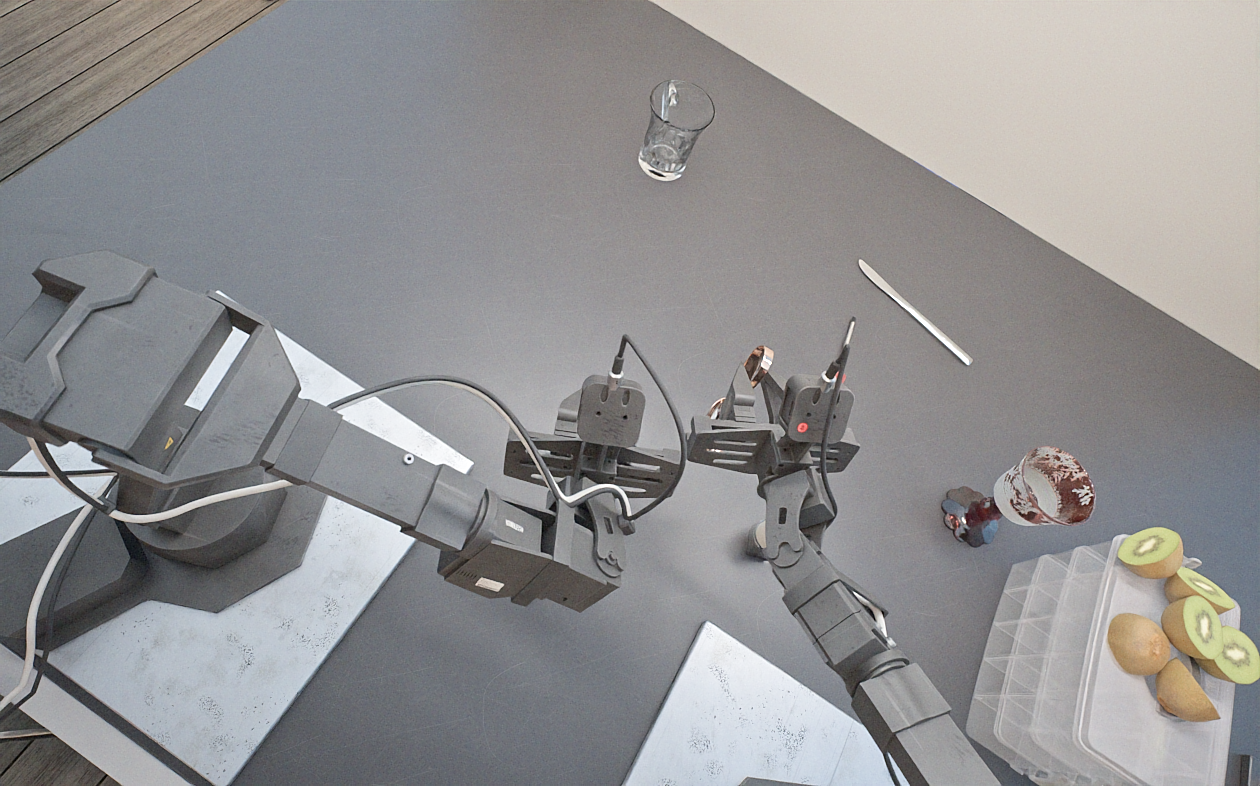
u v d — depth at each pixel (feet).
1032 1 3.075
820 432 1.717
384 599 2.390
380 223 3.036
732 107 3.827
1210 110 3.030
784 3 3.667
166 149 2.973
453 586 2.455
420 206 3.118
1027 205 3.795
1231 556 3.217
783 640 2.616
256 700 2.144
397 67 3.445
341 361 2.727
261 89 3.214
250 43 3.318
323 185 3.060
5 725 4.008
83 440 1.077
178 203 2.875
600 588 1.564
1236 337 3.732
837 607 1.486
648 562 2.637
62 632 2.092
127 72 6.113
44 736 2.263
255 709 2.134
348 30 3.483
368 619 2.353
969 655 2.743
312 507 2.394
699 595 2.623
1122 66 3.079
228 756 2.069
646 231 3.326
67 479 1.531
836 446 1.963
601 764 2.311
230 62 3.244
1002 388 3.365
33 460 2.303
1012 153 3.626
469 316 2.930
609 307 3.096
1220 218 3.333
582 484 1.689
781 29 3.783
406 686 2.291
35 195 2.760
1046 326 3.605
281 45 3.352
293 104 3.215
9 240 2.660
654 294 3.177
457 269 3.017
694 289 3.236
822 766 2.403
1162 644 2.145
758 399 3.050
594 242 3.233
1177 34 2.892
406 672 2.308
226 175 2.980
